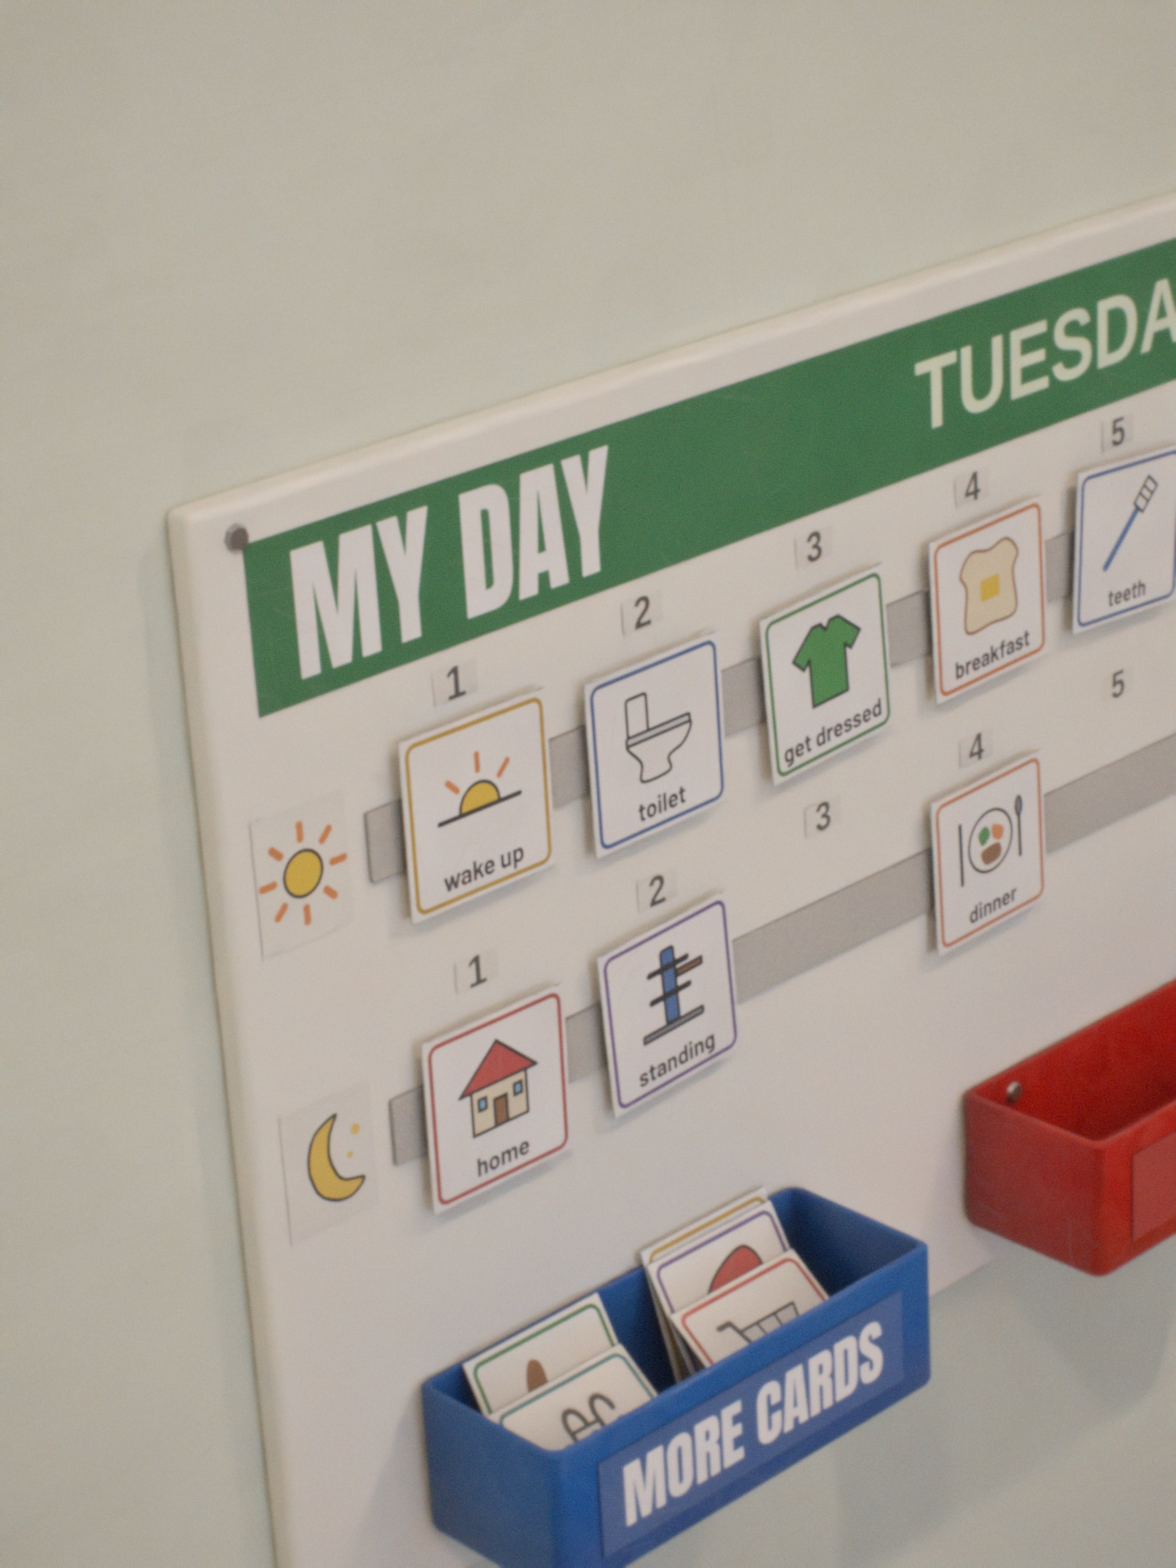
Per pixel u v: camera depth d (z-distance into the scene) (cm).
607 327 126.9
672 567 130.1
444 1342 131.7
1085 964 153.8
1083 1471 165.8
